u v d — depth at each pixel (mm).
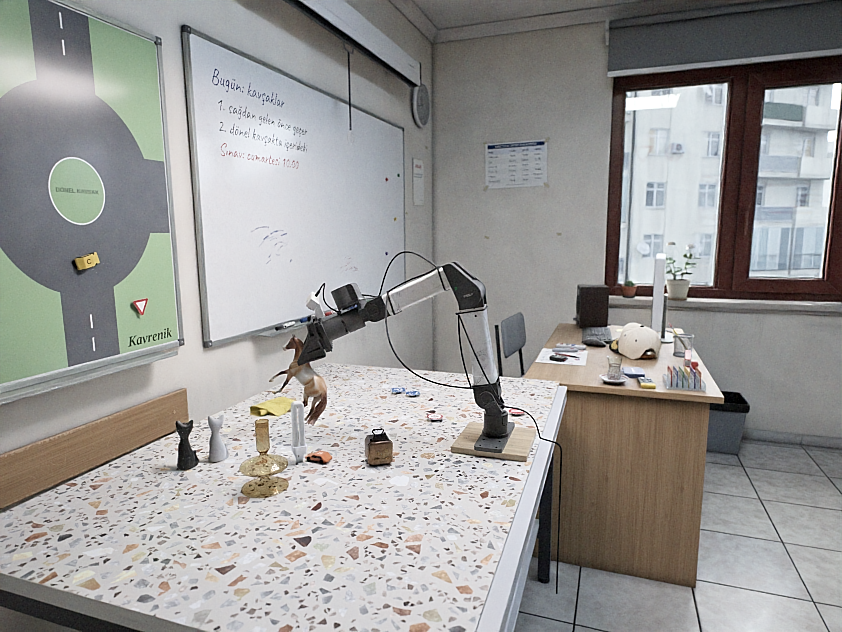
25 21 1212
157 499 1127
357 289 1443
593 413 2061
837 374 3247
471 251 3899
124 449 1511
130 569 893
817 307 3198
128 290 1500
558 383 1958
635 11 3311
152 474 1244
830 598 1968
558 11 3403
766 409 3404
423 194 3741
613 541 2107
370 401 1768
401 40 3264
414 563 903
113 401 1489
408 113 3423
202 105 1732
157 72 1560
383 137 3047
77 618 856
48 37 1262
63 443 1341
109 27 1409
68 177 1323
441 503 1101
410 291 1380
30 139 1234
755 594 1993
